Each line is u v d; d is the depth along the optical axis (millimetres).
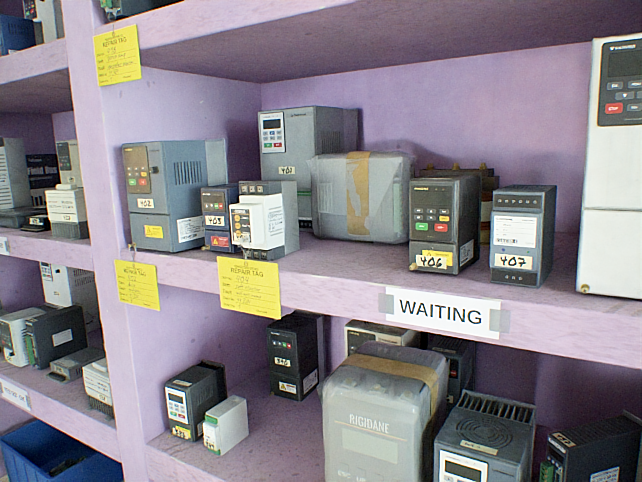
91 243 1002
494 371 1092
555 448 741
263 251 795
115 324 1010
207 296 1179
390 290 636
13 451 1632
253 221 753
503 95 972
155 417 1064
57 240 1083
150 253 903
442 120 1049
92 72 894
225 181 980
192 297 1136
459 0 598
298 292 723
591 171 526
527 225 577
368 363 799
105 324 1031
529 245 580
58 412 1236
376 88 1118
